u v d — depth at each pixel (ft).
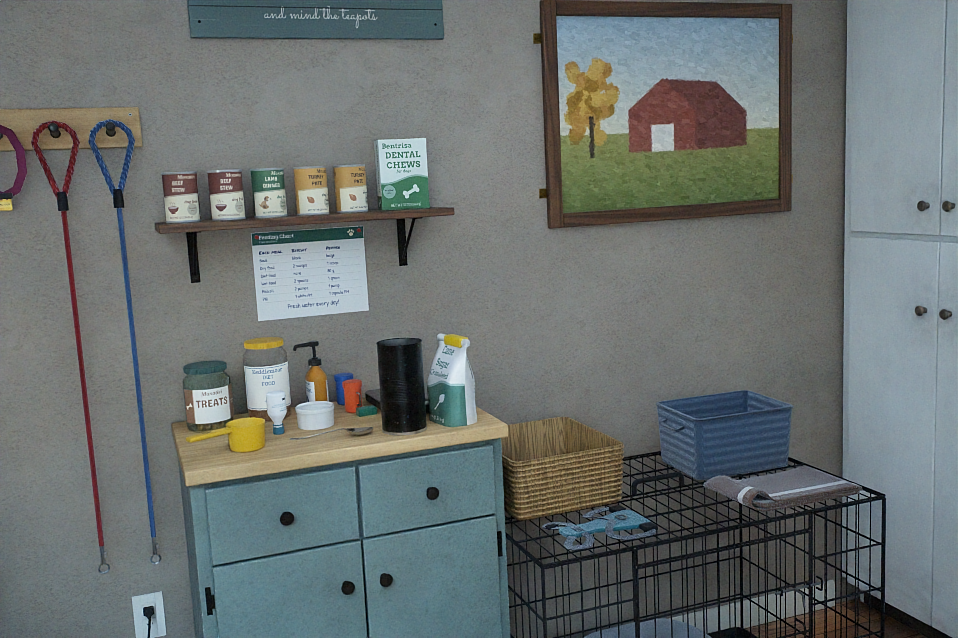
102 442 7.429
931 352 8.711
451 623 7.043
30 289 7.113
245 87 7.483
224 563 6.386
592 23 8.431
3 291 7.051
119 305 7.349
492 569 7.110
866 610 10.146
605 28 8.482
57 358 7.238
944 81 8.314
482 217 8.328
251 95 7.507
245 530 6.404
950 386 8.550
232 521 6.365
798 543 10.052
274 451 6.578
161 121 7.294
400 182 7.624
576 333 8.802
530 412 8.732
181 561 7.761
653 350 9.122
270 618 6.542
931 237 8.665
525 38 8.267
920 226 8.685
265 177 7.186
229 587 6.413
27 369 7.174
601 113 8.571
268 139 7.595
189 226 6.834
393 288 8.118
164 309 7.471
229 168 7.515
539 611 9.025
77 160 7.119
